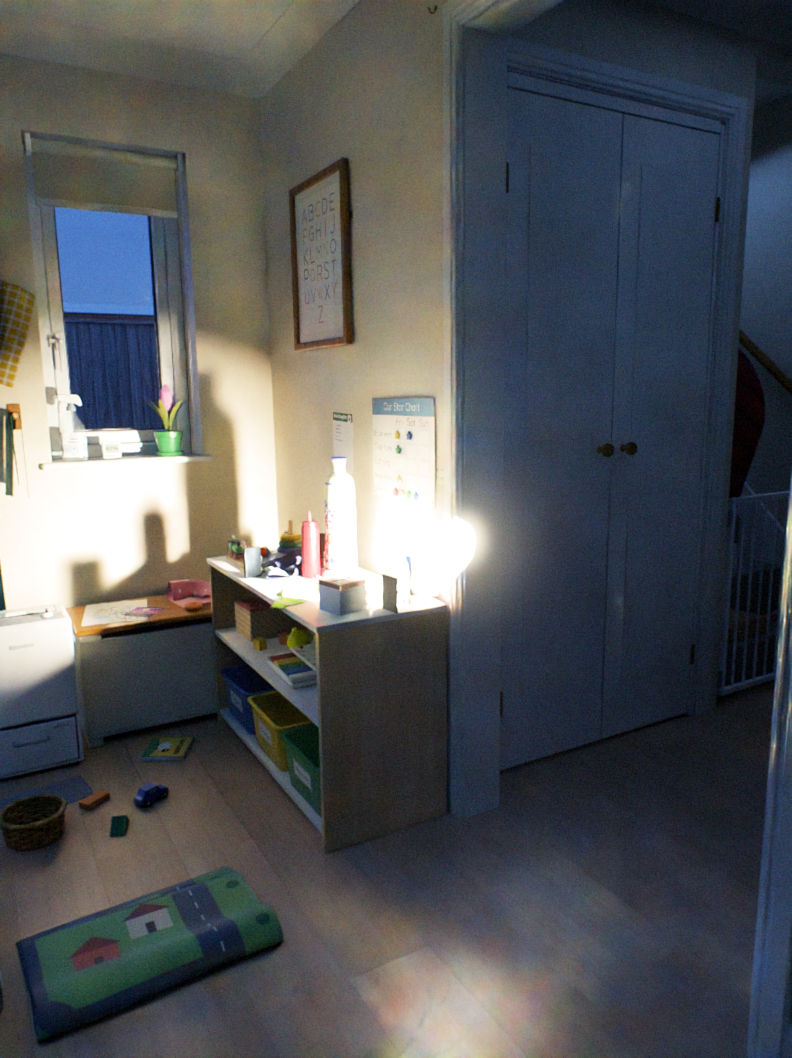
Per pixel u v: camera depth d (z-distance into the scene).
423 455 2.161
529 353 2.233
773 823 1.286
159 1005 1.523
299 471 2.976
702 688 2.820
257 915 1.686
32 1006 1.519
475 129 1.867
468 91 1.843
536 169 2.151
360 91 2.276
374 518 2.468
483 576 2.080
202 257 2.932
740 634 3.040
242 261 3.009
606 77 2.204
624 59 2.245
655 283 2.436
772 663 3.125
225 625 2.770
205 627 2.779
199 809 2.242
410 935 1.710
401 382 2.236
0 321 2.608
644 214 2.371
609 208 2.304
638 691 2.683
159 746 2.608
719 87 2.446
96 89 2.674
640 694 2.691
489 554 2.079
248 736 2.578
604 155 2.265
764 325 3.442
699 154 2.452
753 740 2.629
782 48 2.560
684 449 2.618
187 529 3.057
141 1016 1.497
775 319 3.393
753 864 1.946
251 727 2.579
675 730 2.715
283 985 1.570
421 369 2.134
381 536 2.439
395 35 2.082
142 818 2.198
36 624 2.392
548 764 2.481
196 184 2.883
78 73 2.640
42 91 2.596
